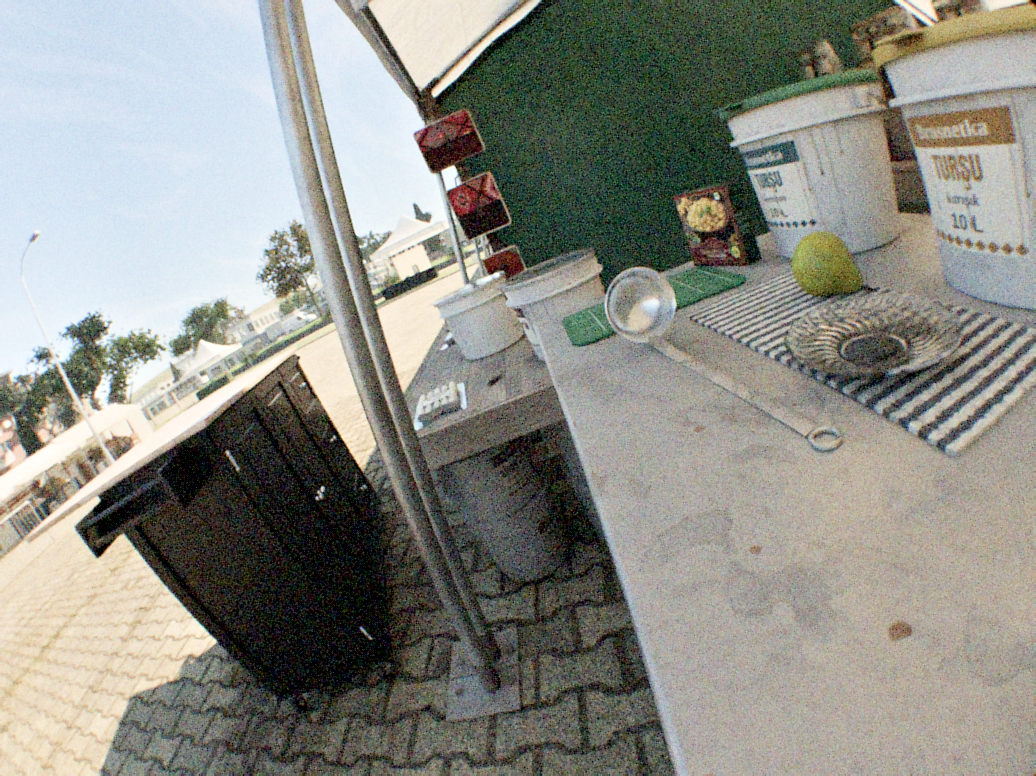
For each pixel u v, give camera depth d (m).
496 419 1.037
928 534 0.135
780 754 0.100
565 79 2.235
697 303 0.543
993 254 0.207
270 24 0.466
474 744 0.844
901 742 0.077
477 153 2.205
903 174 1.201
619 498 0.274
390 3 1.220
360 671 1.073
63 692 1.399
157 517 0.851
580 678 0.923
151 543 0.858
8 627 2.677
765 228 2.533
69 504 0.789
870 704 0.096
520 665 1.028
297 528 1.039
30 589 3.710
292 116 0.526
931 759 0.064
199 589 0.919
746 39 2.062
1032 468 0.115
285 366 1.603
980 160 0.180
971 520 0.124
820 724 0.101
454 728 0.904
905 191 1.233
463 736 0.875
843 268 0.341
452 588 0.836
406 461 0.741
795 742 0.100
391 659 1.200
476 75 2.218
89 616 2.240
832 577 0.151
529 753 0.780
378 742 0.918
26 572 4.885
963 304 0.251
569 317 0.729
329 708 1.074
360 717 1.016
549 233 2.604
